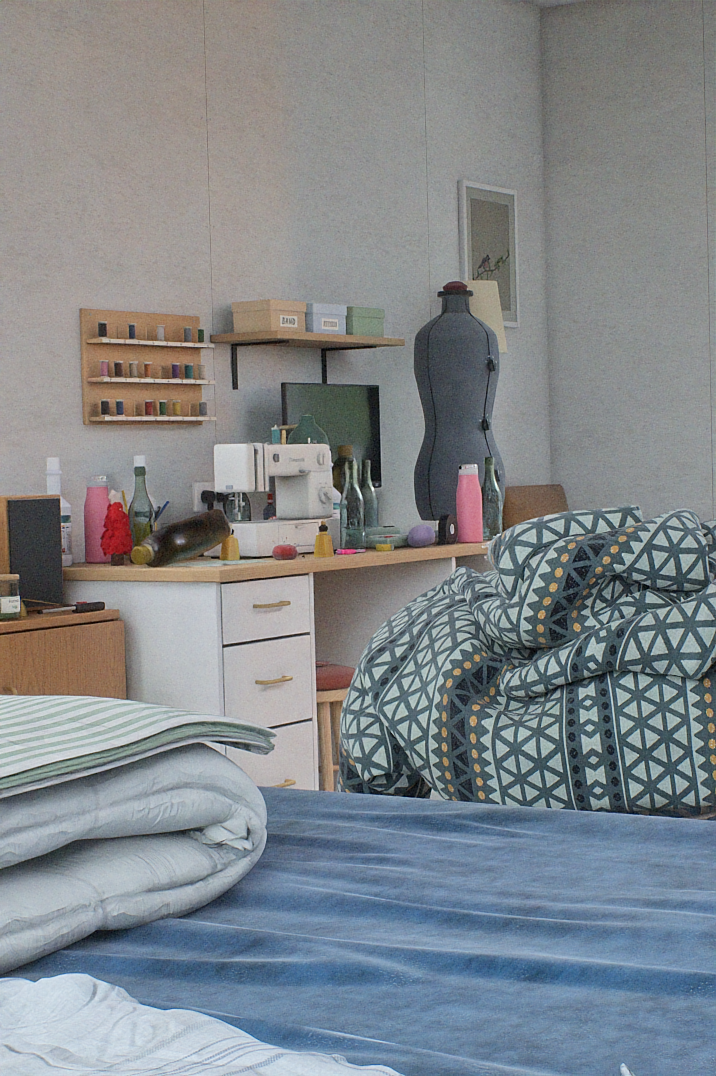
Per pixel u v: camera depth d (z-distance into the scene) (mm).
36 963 1678
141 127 5546
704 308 7182
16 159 5132
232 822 1860
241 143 5929
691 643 2278
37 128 5197
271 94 6054
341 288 6369
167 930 1763
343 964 1624
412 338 6723
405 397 6687
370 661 2498
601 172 7368
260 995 1572
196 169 5751
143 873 1768
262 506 6018
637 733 2296
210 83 5805
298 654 5043
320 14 6271
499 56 7214
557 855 2088
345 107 6388
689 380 7226
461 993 1562
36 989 1090
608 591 2389
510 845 2146
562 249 7467
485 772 2353
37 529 4790
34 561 4784
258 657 4902
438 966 1636
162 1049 1021
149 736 1760
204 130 5781
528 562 2384
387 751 2468
